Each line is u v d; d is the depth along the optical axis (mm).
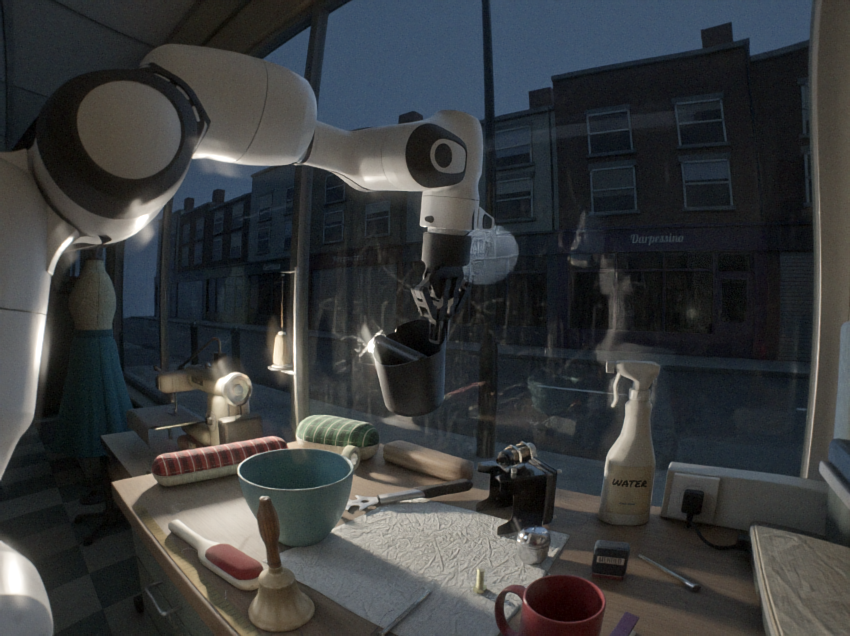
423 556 591
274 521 428
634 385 671
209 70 304
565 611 388
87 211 236
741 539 508
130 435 1392
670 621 404
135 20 1753
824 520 510
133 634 1249
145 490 708
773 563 388
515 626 426
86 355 1772
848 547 429
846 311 564
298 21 1503
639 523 648
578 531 652
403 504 771
